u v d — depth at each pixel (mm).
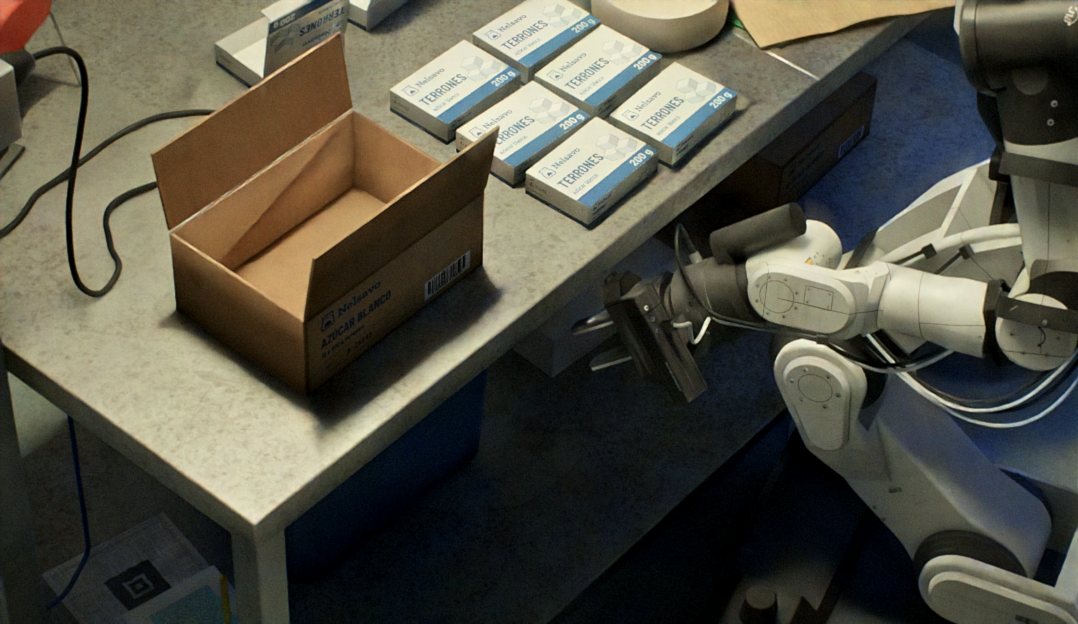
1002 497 2999
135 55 2761
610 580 3344
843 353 2443
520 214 2596
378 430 2372
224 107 2396
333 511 2973
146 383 2398
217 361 2423
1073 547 2963
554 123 2657
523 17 2789
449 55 2734
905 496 2974
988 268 2636
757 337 3378
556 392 3287
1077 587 2929
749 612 3010
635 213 2604
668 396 3290
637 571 3357
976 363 3671
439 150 2665
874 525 3208
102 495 3125
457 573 3057
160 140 2658
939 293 2391
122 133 2655
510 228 2580
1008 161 2281
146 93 2714
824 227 2491
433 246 2440
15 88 2230
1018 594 2937
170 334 2447
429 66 2718
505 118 2660
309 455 2339
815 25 2838
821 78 2783
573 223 2589
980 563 2950
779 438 3545
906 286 2401
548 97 2688
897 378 2957
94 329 2448
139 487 3137
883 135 3698
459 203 2432
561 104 2680
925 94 3773
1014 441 3560
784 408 3285
